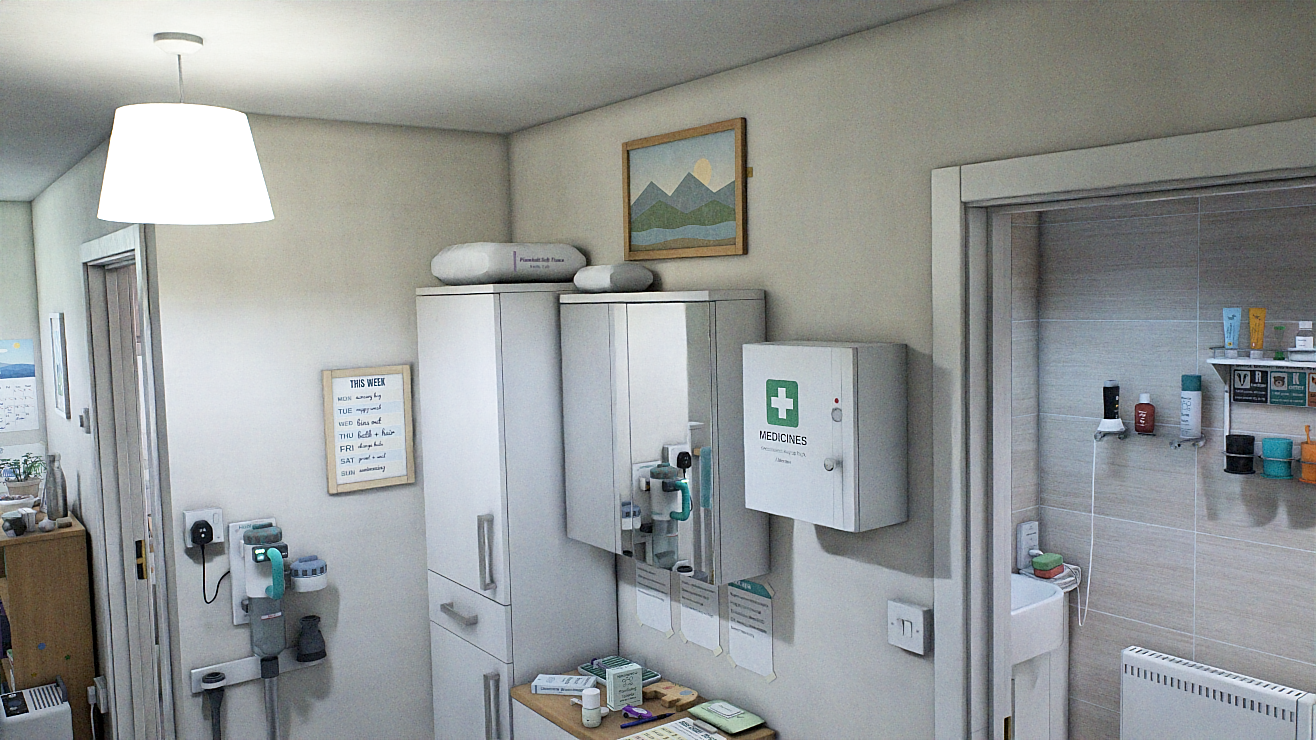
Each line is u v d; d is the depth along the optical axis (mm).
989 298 1840
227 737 2698
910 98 1891
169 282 2568
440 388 2804
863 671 2076
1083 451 3300
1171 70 1506
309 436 2793
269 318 2717
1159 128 1526
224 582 2677
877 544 2024
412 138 2933
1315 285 2731
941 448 1865
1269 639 2881
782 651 2268
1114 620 3251
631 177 2602
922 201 1884
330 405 2803
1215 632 2999
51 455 3942
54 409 4478
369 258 2873
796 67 2120
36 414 4752
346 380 2833
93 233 3317
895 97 1918
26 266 4705
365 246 2864
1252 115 1421
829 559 2133
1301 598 2807
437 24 1843
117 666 3559
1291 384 2790
